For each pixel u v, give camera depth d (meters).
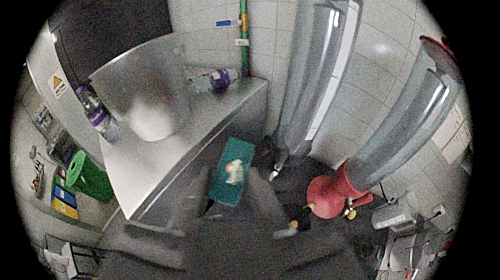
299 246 0.051
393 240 0.241
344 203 0.440
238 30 0.360
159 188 0.233
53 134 0.918
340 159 0.491
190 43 0.509
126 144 0.290
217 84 0.391
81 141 0.575
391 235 0.264
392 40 0.098
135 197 0.202
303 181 0.525
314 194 0.462
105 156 0.265
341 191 0.314
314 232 0.058
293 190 0.504
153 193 0.222
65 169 1.273
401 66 0.122
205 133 0.300
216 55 0.498
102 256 0.613
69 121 0.414
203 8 0.328
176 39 0.182
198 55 0.548
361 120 0.326
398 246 0.178
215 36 0.422
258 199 0.112
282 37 0.309
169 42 0.167
